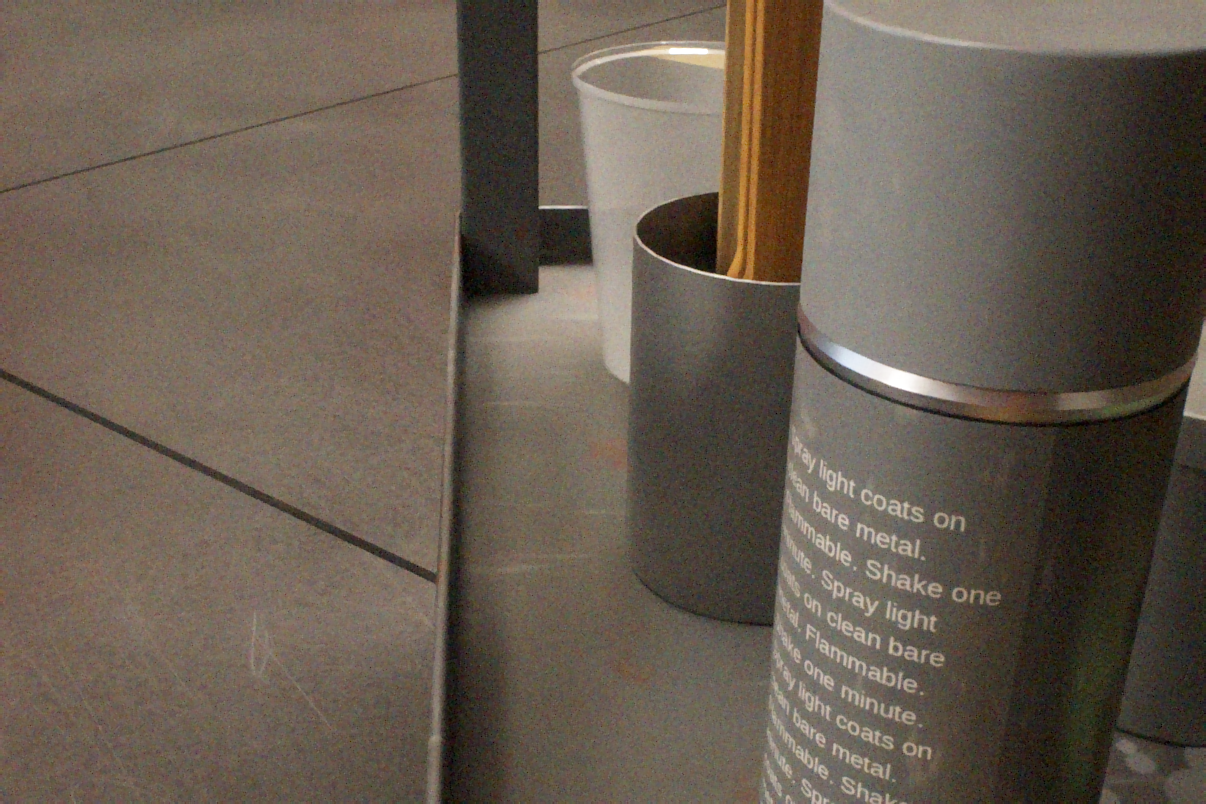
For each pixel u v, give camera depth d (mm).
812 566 247
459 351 564
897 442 224
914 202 208
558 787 371
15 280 1220
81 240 1310
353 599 802
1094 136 196
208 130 1640
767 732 280
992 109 197
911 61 201
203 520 875
